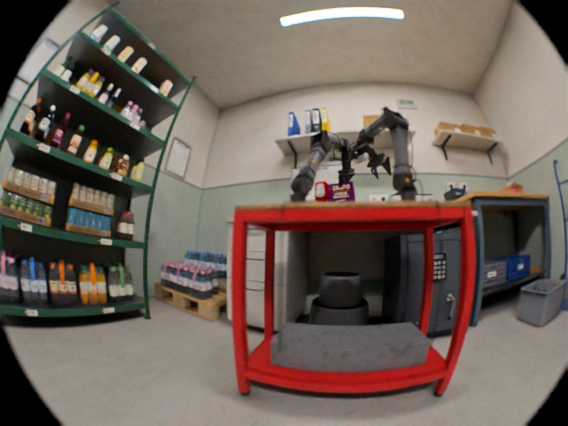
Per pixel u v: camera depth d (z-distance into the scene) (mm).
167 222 1566
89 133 614
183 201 1790
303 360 459
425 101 1477
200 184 2059
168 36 889
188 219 1864
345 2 736
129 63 671
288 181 1767
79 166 443
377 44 1150
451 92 1372
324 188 1020
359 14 819
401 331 495
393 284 918
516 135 718
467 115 1279
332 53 1385
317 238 1557
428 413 206
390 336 476
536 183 562
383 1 619
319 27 1067
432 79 1360
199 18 810
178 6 579
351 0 701
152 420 156
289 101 1975
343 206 465
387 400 343
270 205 512
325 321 934
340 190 1048
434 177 1356
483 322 590
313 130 1467
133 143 918
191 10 684
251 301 1008
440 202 401
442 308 689
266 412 341
